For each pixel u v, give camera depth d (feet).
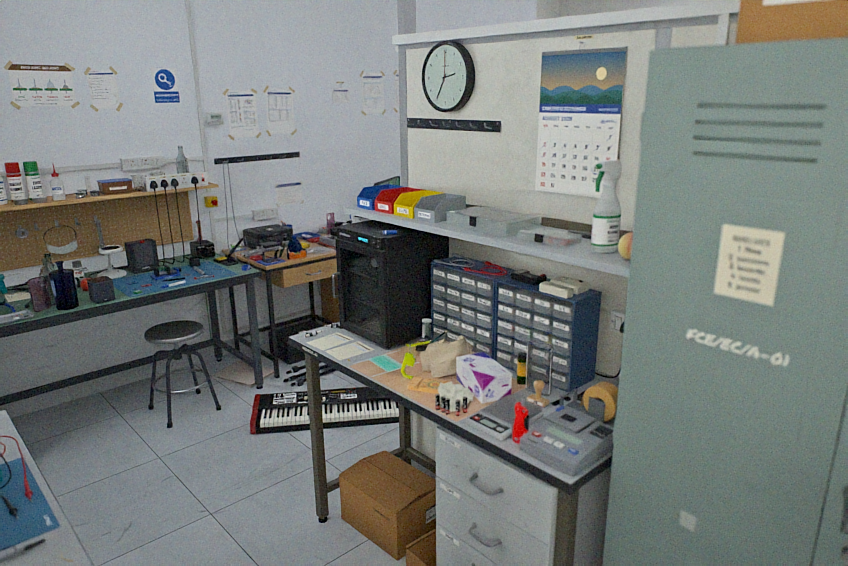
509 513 5.672
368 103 15.581
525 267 7.373
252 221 14.133
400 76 8.266
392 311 7.358
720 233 3.995
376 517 8.126
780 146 3.641
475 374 6.215
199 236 13.268
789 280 3.749
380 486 8.265
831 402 3.724
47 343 11.807
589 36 6.136
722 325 4.109
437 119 7.906
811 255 3.633
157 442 10.768
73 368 12.217
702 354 4.254
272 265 12.426
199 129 12.883
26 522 4.967
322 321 15.287
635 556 5.039
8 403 11.543
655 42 5.668
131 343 12.877
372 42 15.281
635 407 4.746
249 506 9.076
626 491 4.971
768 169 3.714
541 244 5.989
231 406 11.977
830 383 3.707
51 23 10.774
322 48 14.395
